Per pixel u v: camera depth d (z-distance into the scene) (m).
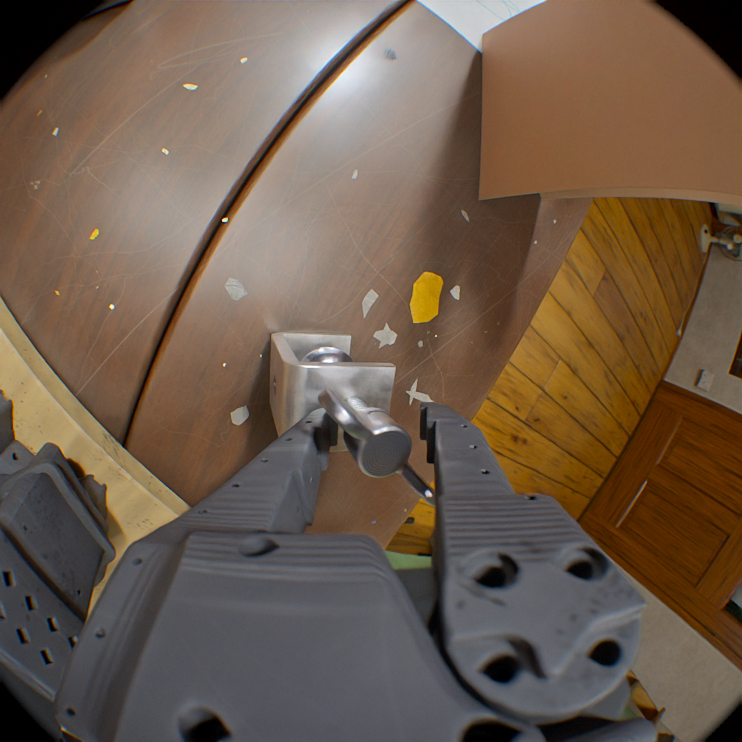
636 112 0.070
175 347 0.128
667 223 1.329
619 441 1.770
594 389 1.459
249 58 0.094
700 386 1.506
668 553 1.363
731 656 0.728
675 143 0.062
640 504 1.624
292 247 0.133
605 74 0.073
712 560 1.131
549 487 1.589
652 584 1.348
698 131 0.053
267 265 0.132
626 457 1.807
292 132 0.115
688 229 1.445
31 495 0.060
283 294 0.139
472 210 0.156
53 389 0.102
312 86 0.109
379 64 0.113
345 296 0.149
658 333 1.584
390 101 0.122
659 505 1.525
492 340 0.189
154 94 0.086
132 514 0.127
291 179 0.122
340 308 0.150
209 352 0.135
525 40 0.096
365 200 0.137
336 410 0.072
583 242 1.126
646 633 1.232
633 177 0.081
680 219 1.378
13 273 0.086
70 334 0.107
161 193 0.105
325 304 0.147
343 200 0.133
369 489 0.193
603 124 0.083
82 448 0.109
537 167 0.117
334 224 0.136
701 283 1.659
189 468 0.148
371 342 0.162
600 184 0.093
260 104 0.105
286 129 0.114
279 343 0.123
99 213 0.096
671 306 1.572
